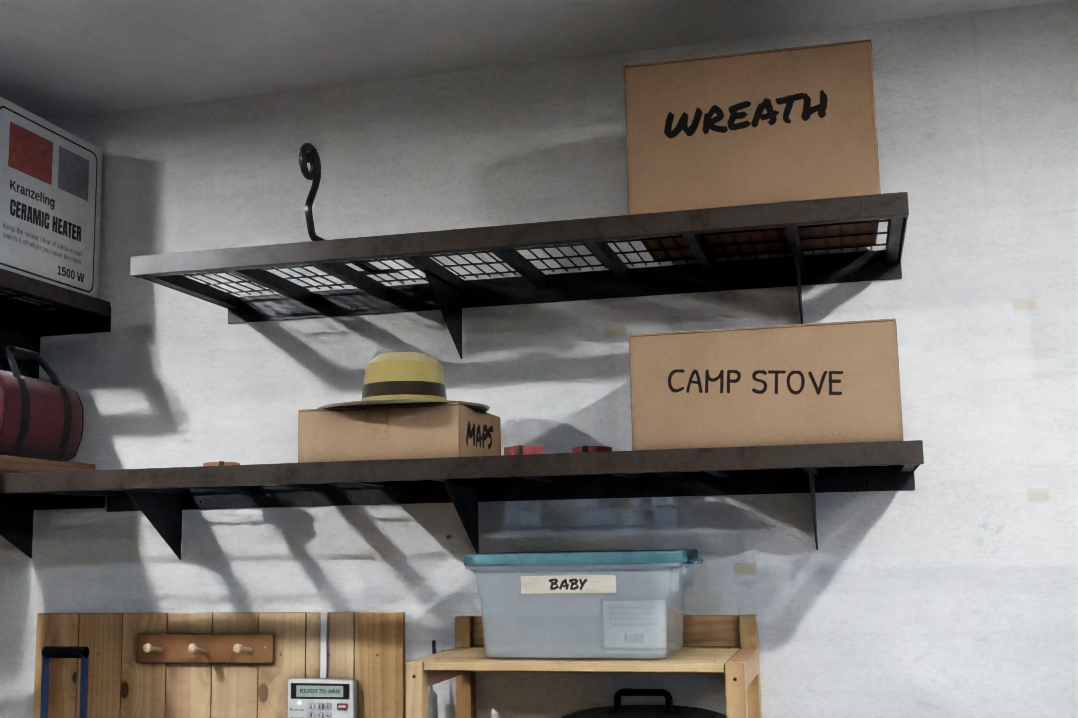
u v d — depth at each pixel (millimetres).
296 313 3122
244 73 3093
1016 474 2653
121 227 3291
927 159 2789
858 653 2684
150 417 3193
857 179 2437
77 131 3366
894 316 2761
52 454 3054
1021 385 2675
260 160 3214
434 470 2539
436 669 2536
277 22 2795
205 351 3179
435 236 2576
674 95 2547
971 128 2774
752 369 2425
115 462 3200
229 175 3230
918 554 2681
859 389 2365
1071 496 2620
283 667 2990
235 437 3125
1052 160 2721
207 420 3151
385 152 3127
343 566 3006
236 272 2752
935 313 2740
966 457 2683
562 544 2879
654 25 2850
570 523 2881
